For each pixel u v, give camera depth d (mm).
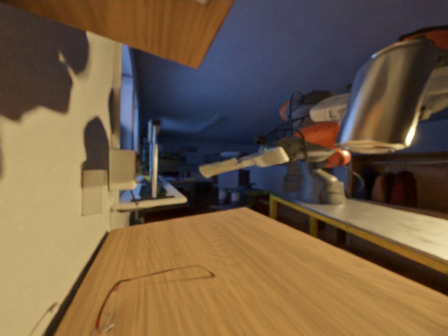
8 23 114
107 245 330
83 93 249
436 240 381
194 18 110
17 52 123
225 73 1358
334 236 1374
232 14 826
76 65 223
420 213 958
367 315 181
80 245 250
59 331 160
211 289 216
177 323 170
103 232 385
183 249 318
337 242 1371
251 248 324
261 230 415
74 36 215
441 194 1181
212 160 5185
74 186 225
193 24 115
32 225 143
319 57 1145
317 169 812
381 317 179
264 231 409
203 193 3679
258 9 798
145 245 332
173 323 169
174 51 143
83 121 251
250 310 186
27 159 135
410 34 199
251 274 247
